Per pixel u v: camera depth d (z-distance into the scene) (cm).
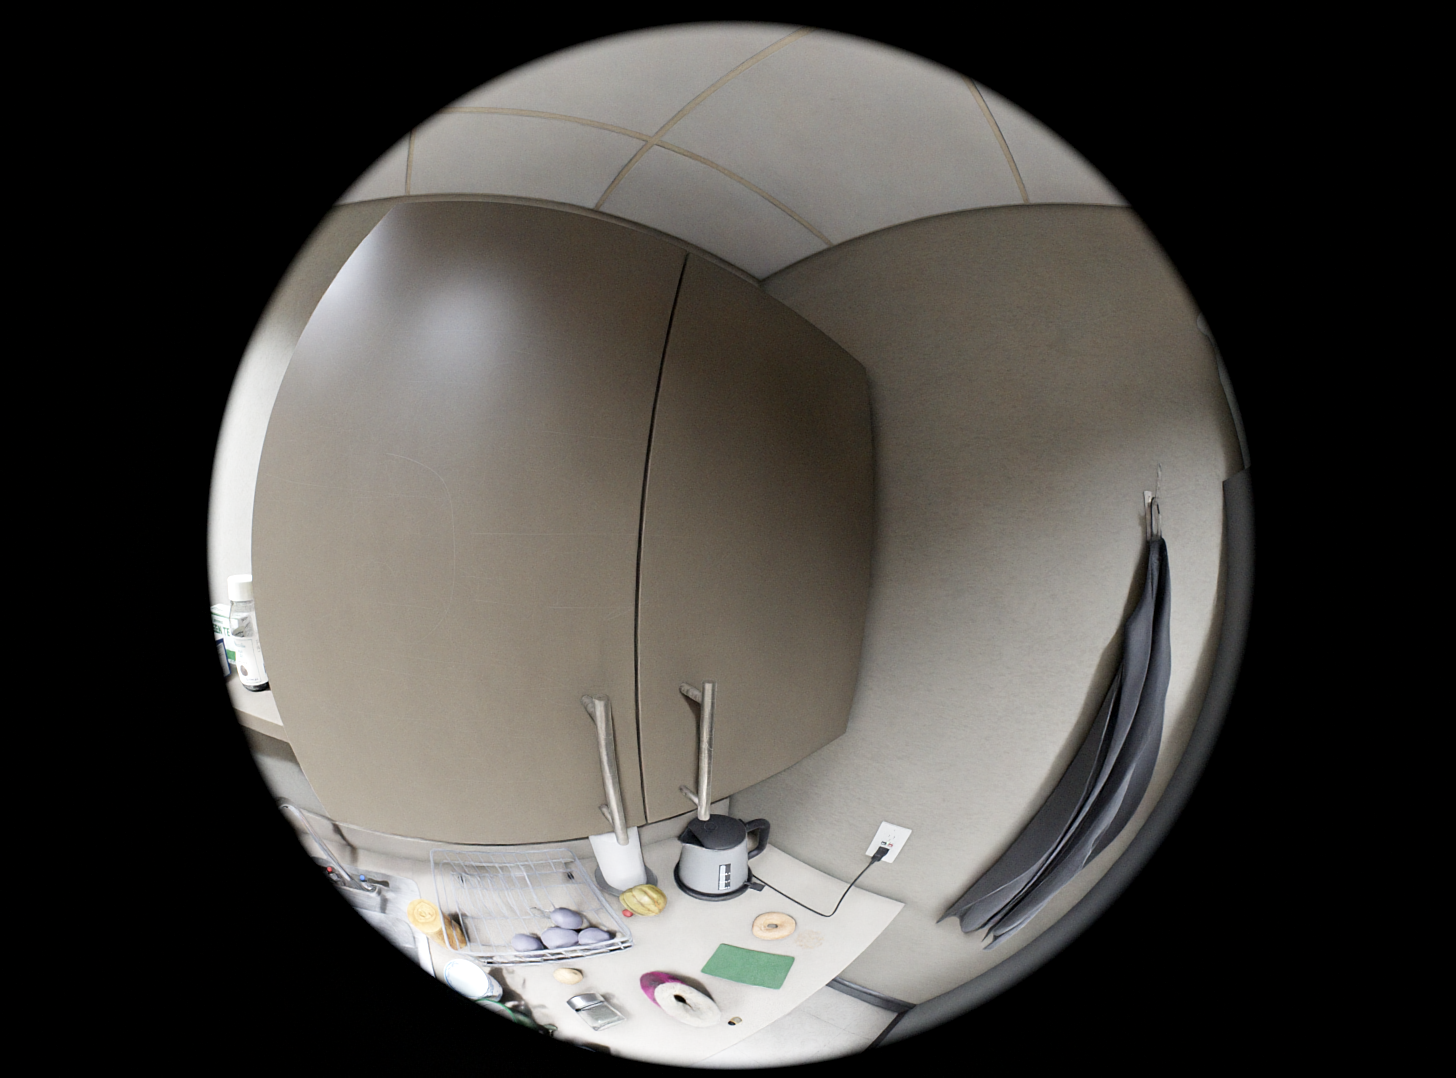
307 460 6.2
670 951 21.3
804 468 39.9
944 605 44.5
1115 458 20.0
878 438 54.8
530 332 19.1
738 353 33.0
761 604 35.8
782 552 37.7
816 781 57.3
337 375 6.8
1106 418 20.2
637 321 25.2
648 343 26.2
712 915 34.3
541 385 20.6
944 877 27.1
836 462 44.5
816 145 23.5
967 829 29.5
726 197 44.3
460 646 17.2
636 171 32.3
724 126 20.0
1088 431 23.8
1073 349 22.2
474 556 18.3
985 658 37.7
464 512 17.7
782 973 15.1
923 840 35.2
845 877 44.0
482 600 18.7
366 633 11.3
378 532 12.6
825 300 62.7
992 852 22.6
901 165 22.3
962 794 33.6
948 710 40.7
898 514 51.8
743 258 69.0
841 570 45.6
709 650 31.6
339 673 8.3
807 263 66.2
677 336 28.0
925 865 31.9
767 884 45.2
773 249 64.0
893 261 47.3
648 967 15.4
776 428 36.8
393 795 8.7
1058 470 29.5
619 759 25.1
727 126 20.0
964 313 38.2
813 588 41.6
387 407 11.8
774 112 15.0
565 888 32.1
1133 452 16.5
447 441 16.2
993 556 38.7
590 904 30.6
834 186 35.9
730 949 23.0
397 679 12.8
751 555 34.7
